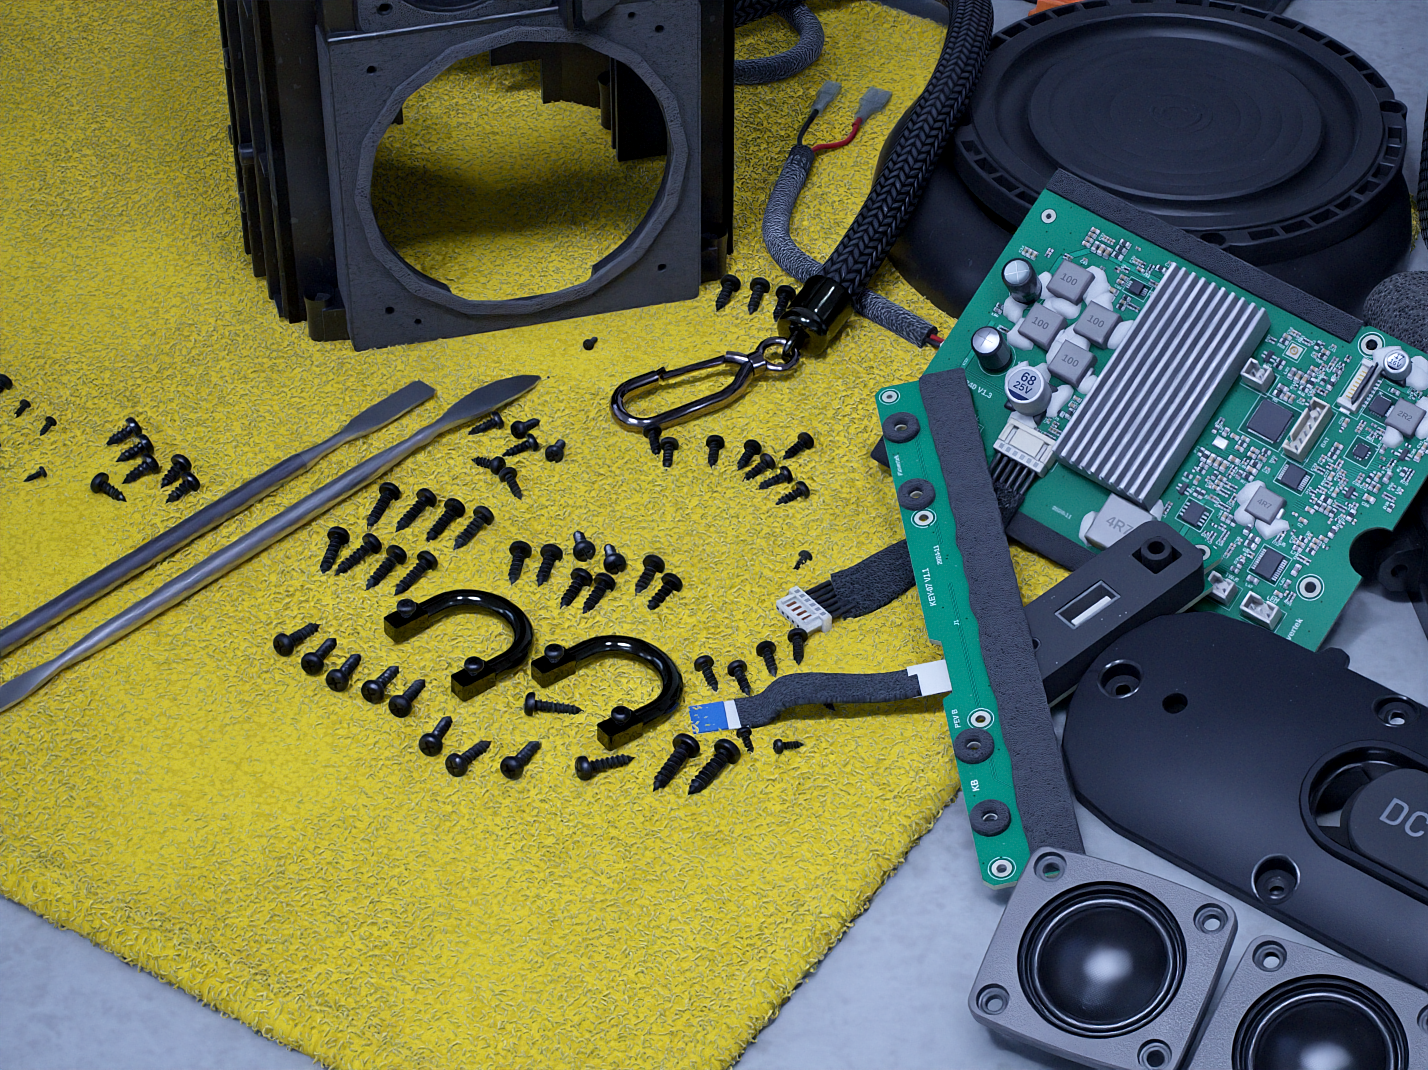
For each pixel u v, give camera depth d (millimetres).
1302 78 916
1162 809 723
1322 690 730
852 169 920
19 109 941
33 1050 682
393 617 769
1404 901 696
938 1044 683
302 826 725
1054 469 796
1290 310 790
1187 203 865
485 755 742
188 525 795
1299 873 706
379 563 793
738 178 915
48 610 772
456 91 950
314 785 735
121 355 854
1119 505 782
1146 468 777
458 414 828
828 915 703
